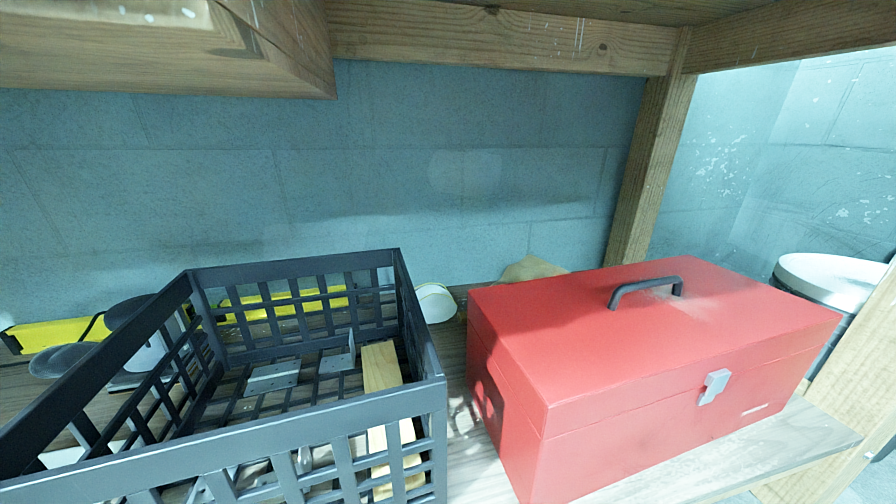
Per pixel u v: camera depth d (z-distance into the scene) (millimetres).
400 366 552
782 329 372
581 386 286
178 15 110
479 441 425
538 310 401
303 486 267
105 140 551
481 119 703
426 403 273
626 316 392
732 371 361
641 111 755
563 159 797
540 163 785
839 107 803
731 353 342
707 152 908
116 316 463
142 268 647
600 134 796
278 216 674
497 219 817
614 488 374
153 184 594
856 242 794
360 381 519
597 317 389
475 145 723
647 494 368
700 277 495
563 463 316
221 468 233
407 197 731
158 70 217
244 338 530
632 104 785
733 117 882
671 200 947
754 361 370
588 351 330
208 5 112
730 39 575
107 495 212
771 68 849
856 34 429
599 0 514
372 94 628
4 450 221
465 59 569
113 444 396
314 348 576
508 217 823
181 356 524
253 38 153
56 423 256
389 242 765
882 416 426
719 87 831
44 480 195
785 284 675
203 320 487
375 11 507
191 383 443
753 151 953
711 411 388
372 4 503
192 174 604
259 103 586
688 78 682
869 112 756
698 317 392
